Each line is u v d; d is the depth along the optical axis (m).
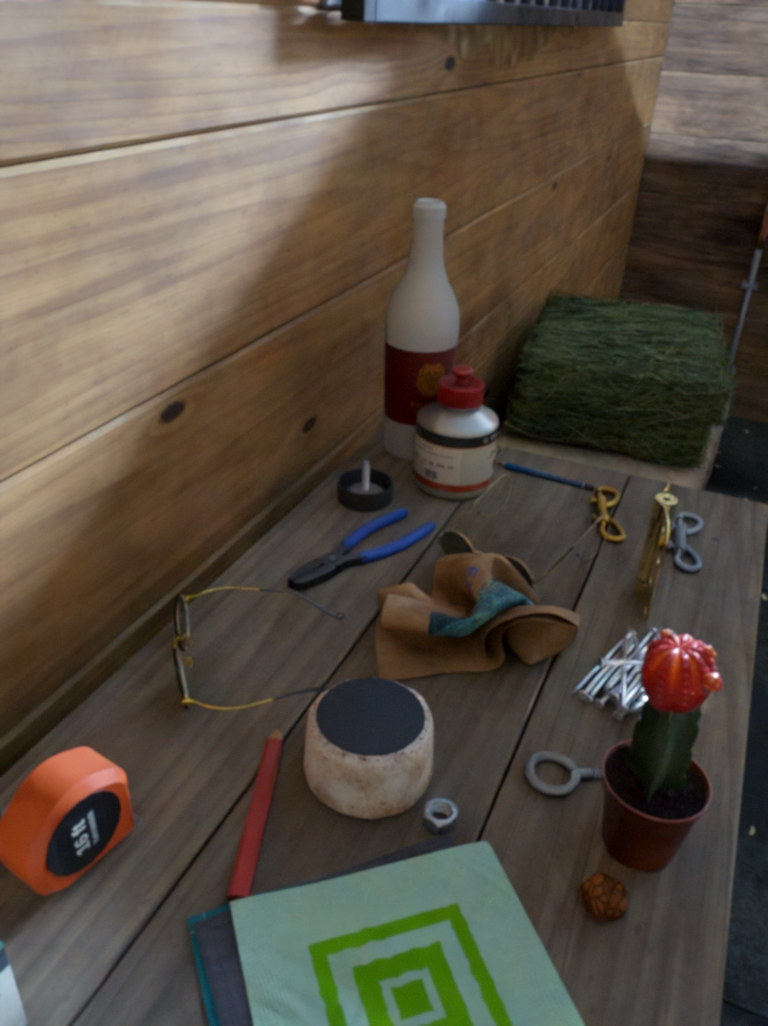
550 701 0.655
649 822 0.493
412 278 0.903
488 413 0.906
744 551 0.854
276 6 0.727
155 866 0.516
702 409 1.480
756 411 3.105
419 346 0.918
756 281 2.910
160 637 0.701
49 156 0.540
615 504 0.919
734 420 3.101
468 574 0.686
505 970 0.466
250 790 0.569
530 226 1.688
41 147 0.529
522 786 0.582
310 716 0.564
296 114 0.795
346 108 0.900
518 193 1.549
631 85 2.328
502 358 1.733
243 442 0.848
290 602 0.749
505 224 1.521
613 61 2.037
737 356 3.045
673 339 1.637
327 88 0.833
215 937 0.475
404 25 0.952
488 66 1.241
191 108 0.652
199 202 0.689
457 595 0.736
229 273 0.753
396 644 0.694
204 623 0.719
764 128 2.701
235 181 0.728
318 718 0.558
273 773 0.574
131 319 0.646
